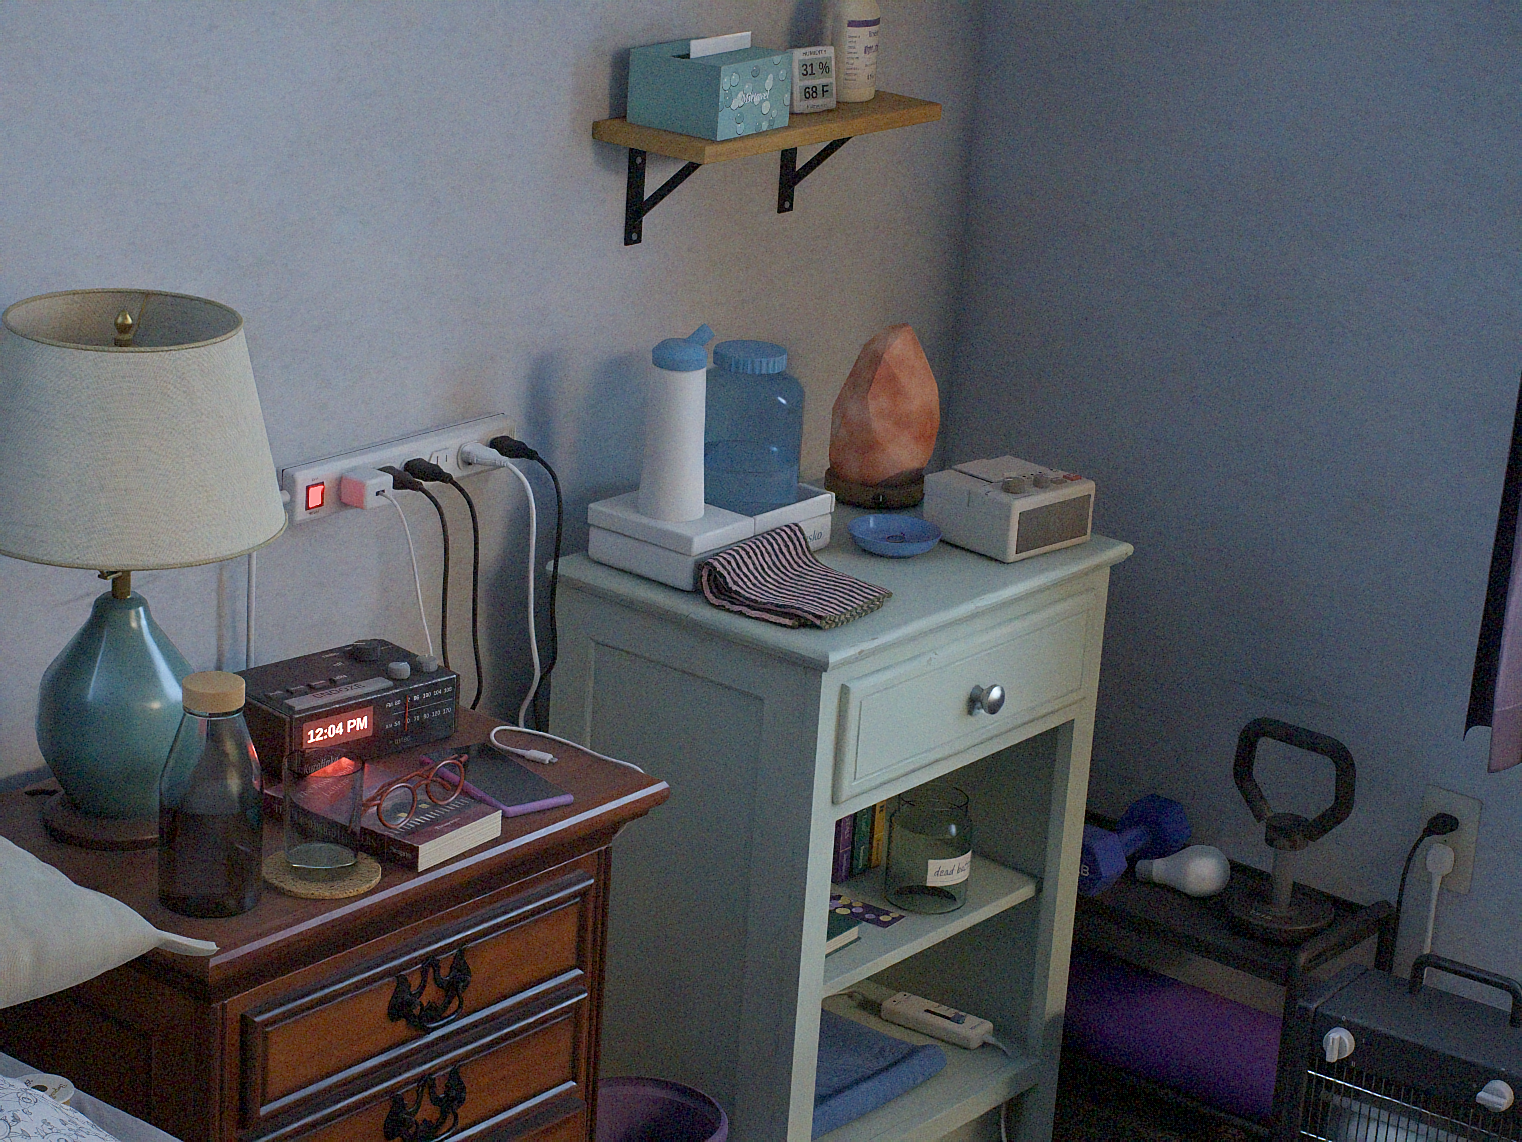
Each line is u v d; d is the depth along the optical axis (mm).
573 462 3688
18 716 3160
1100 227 4031
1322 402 3894
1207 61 3896
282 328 3300
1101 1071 4042
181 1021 2858
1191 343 3986
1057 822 3812
